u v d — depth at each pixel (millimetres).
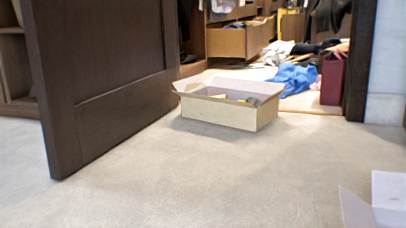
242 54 2830
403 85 1497
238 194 1035
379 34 1475
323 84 1836
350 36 1559
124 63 1432
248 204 983
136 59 1513
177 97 1900
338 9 2691
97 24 1257
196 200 1012
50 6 1038
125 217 943
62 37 1092
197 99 1661
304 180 1102
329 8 2686
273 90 1708
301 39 3585
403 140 1378
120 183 1123
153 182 1122
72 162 1181
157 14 1648
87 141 1243
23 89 1817
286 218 914
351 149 1313
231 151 1333
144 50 1567
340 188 764
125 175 1175
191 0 2643
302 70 2376
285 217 918
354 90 1556
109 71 1344
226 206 977
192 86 1815
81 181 1145
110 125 1361
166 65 1754
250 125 1525
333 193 1023
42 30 1018
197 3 2801
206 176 1149
